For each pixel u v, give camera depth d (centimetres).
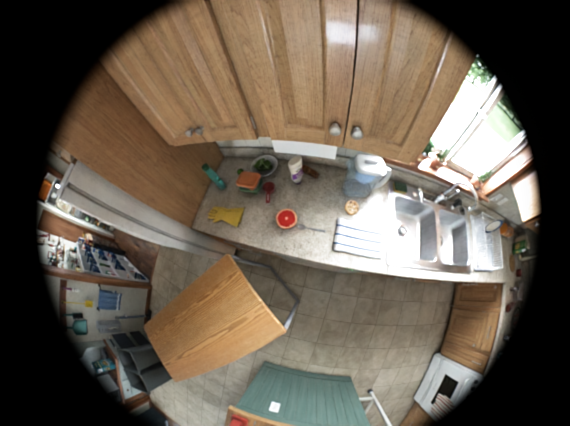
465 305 84.1
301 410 57.8
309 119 37.2
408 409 59.0
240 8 8.9
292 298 154.3
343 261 75.6
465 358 44.0
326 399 72.0
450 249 80.3
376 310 135.7
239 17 10.9
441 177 61.9
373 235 77.2
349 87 24.5
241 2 7.6
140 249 203.5
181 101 33.5
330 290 152.0
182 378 50.4
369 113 29.2
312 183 93.3
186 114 39.5
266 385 86.2
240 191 98.3
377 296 141.2
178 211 80.9
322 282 156.2
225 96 32.7
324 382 99.9
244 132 46.7
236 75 27.2
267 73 25.3
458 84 10.4
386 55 14.0
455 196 70.4
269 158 100.6
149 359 79.0
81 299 52.1
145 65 16.5
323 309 145.8
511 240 45.5
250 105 37.4
